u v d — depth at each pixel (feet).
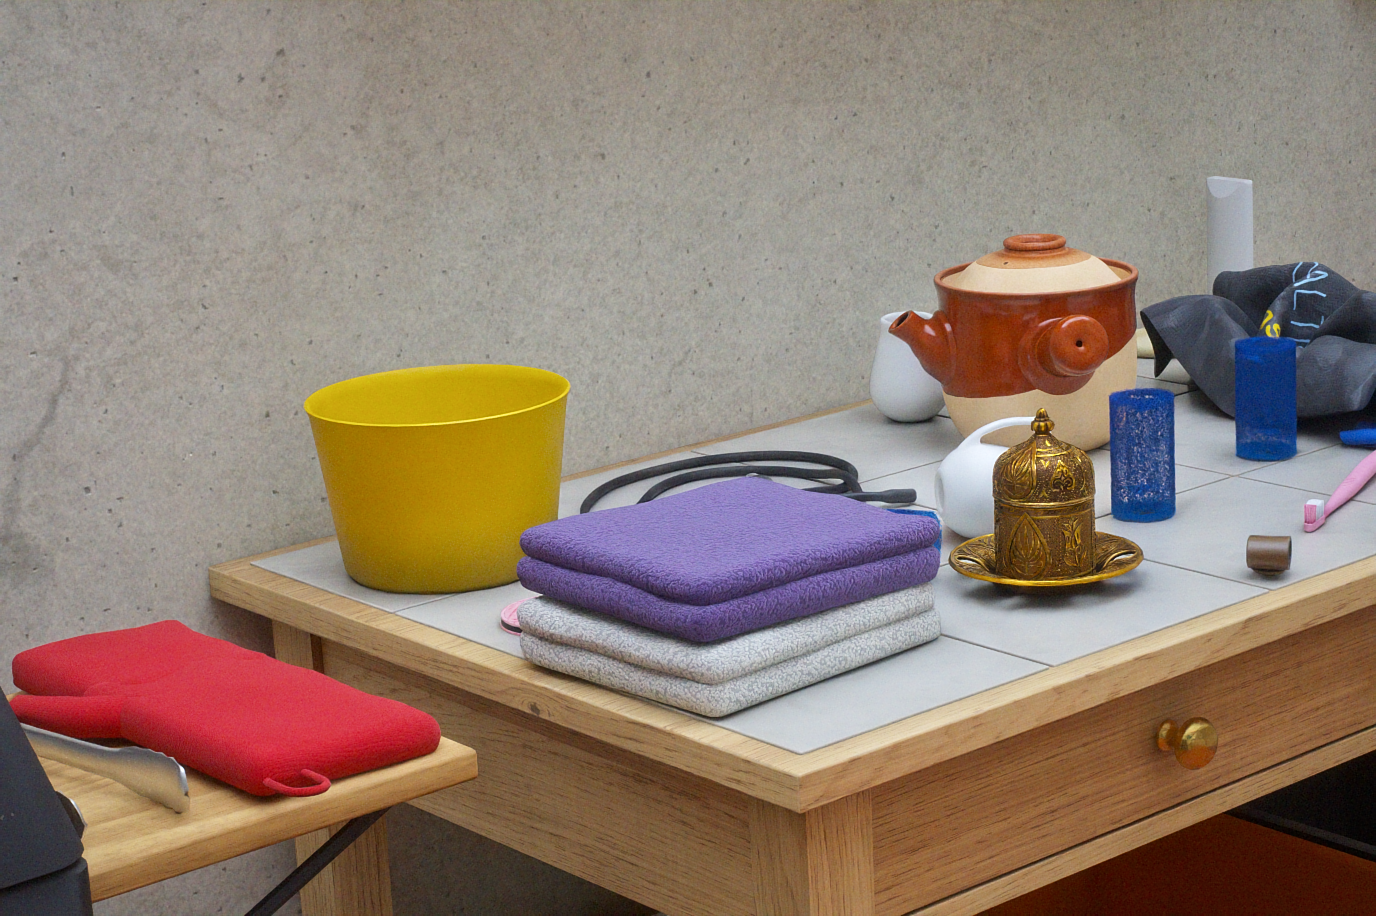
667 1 7.323
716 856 5.607
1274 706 6.194
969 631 5.885
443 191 6.977
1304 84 8.960
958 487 6.428
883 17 7.800
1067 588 6.063
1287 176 8.976
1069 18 8.256
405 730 5.277
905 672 5.657
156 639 5.813
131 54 6.393
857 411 7.788
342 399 6.627
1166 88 8.561
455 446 6.217
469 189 7.025
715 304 7.578
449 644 6.016
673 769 5.660
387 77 6.827
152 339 6.535
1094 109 8.379
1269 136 8.892
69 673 5.602
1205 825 7.839
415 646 6.065
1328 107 9.051
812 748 5.274
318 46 6.694
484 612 6.199
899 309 8.005
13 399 6.340
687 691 5.462
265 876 6.953
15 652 6.437
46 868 4.686
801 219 7.724
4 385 6.321
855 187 7.830
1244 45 8.753
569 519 5.847
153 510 6.604
